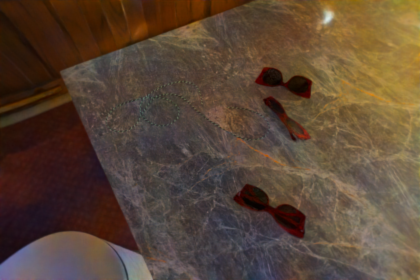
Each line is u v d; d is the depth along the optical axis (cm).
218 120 60.2
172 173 53.0
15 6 111.7
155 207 49.4
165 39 74.5
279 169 53.9
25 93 140.9
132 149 55.8
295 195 51.1
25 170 129.4
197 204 49.8
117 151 55.5
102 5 128.8
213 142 57.1
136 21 145.8
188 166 53.9
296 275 43.8
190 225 47.8
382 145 57.4
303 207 49.9
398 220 49.0
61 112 148.2
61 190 124.3
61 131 141.6
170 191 51.1
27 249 56.4
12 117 145.7
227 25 78.3
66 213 118.7
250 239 46.7
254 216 48.8
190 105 62.3
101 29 138.1
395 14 81.4
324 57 71.8
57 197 122.5
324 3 85.1
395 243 46.9
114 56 70.5
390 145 57.4
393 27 78.4
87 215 118.5
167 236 46.7
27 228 115.2
